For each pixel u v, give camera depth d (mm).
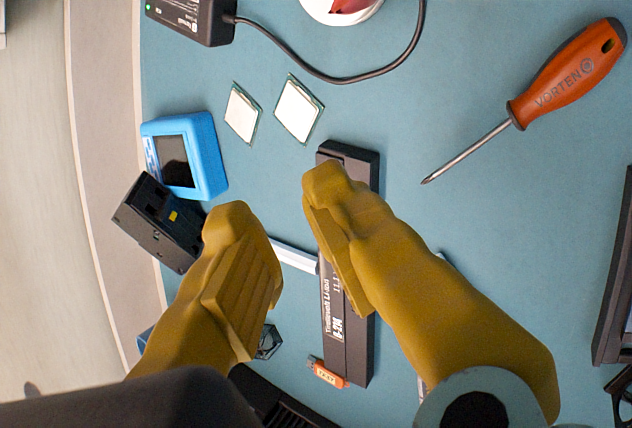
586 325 193
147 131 307
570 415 195
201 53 305
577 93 174
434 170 229
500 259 214
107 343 319
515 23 206
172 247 276
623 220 175
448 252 227
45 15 269
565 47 178
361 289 83
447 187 226
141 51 347
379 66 239
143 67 347
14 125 238
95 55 312
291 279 282
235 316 76
